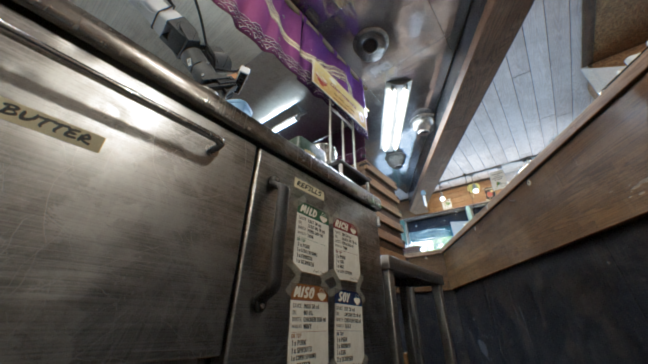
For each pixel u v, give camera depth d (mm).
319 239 587
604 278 790
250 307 409
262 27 1237
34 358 235
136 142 358
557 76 2350
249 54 1457
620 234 734
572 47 2105
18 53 293
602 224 753
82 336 261
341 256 629
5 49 286
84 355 258
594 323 832
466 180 3823
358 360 557
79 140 310
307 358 459
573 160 840
